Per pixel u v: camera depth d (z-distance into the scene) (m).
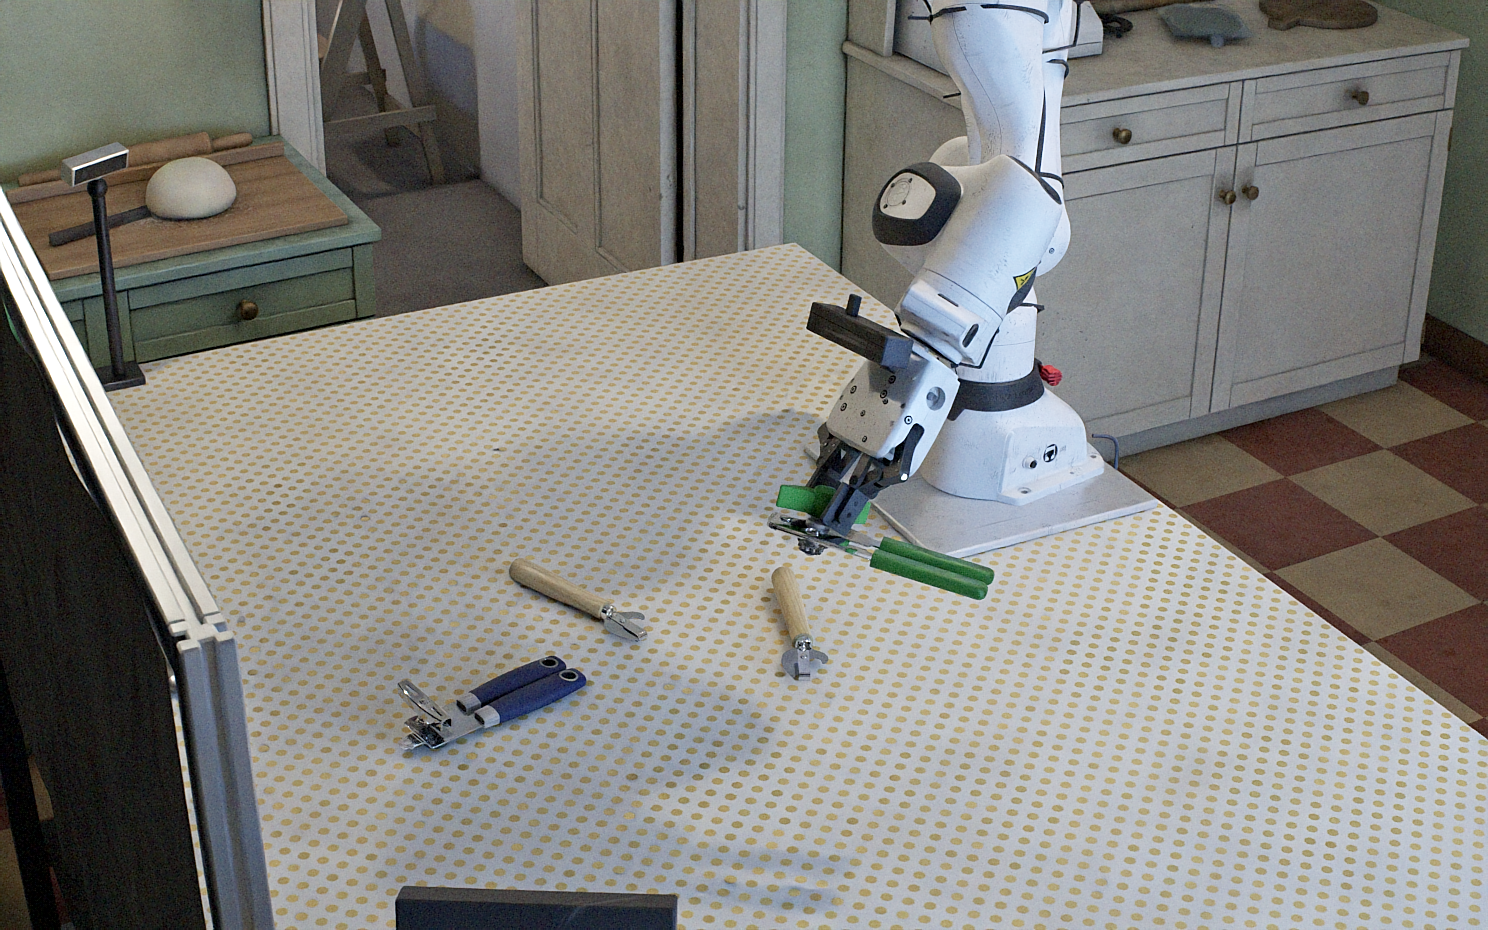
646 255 4.847
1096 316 4.398
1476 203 4.931
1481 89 4.832
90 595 1.274
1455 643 3.985
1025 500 2.503
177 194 3.434
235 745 1.102
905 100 4.275
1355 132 4.540
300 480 2.566
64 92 3.685
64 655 1.511
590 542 2.439
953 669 2.209
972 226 1.911
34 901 3.070
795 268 3.173
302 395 2.777
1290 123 4.435
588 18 4.884
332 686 2.169
